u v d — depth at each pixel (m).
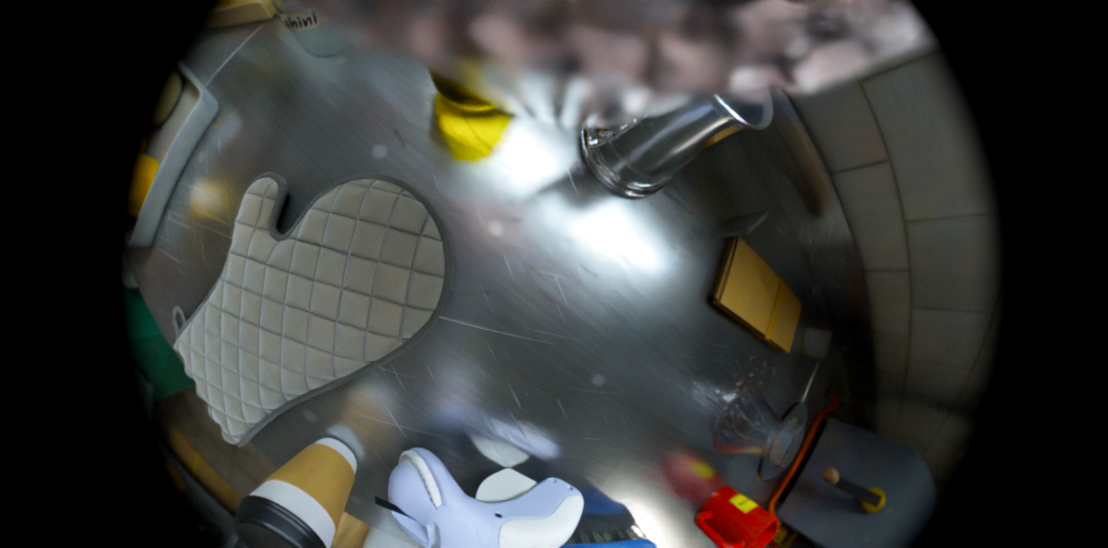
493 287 0.194
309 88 0.137
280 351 0.120
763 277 0.267
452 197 0.184
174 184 0.083
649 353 0.236
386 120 0.164
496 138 0.192
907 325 0.235
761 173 0.295
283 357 0.120
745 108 0.136
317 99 0.142
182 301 0.095
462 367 0.187
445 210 0.182
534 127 0.201
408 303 0.151
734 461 0.293
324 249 0.132
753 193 0.287
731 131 0.119
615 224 0.224
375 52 0.155
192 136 0.083
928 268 0.161
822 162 0.212
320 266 0.131
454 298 0.185
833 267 0.304
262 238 0.117
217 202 0.112
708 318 0.259
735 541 0.199
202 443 0.485
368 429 0.161
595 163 0.206
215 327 0.097
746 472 0.308
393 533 0.159
